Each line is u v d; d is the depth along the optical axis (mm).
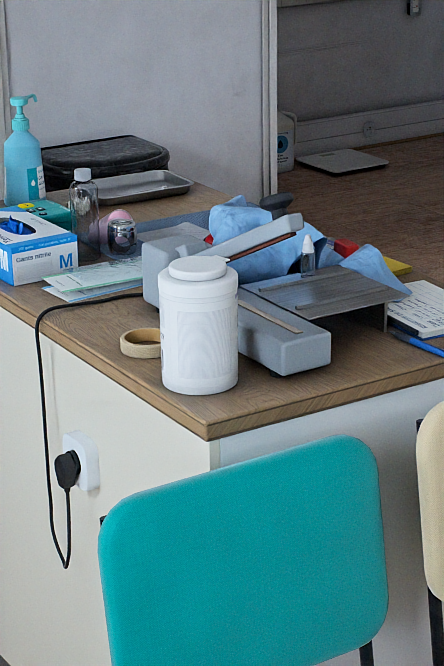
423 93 7160
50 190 4309
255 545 1975
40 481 2577
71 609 2573
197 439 2076
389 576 2304
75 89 4526
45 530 2601
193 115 4766
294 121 6640
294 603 2022
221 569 1952
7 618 2844
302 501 2009
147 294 2429
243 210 2469
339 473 2039
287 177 6549
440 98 7223
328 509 2033
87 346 2290
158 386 2140
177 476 2148
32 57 4424
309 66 6777
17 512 2694
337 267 2431
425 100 7179
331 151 6863
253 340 2188
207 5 4679
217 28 4721
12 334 2553
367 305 2265
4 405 2646
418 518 2302
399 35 6990
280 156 6590
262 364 2182
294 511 2003
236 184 4925
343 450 2041
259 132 4914
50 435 2502
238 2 4734
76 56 4497
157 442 2179
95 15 4491
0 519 2773
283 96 6750
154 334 2302
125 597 1890
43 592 2665
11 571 2778
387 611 2130
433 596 2217
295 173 6609
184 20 4652
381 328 2328
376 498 2083
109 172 4267
